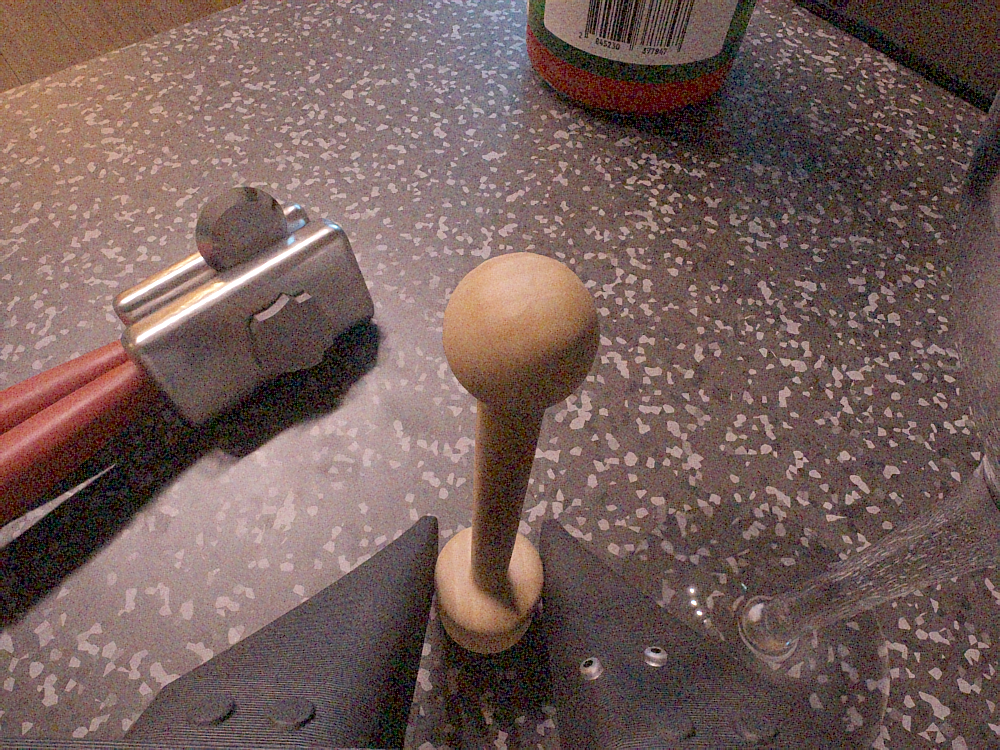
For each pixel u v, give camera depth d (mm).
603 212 203
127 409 144
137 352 137
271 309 149
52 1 1822
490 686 133
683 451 161
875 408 169
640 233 199
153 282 147
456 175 209
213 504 151
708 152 218
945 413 169
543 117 225
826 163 217
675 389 171
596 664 76
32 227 194
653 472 158
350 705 69
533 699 132
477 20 255
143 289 146
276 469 156
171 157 211
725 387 171
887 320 184
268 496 153
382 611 91
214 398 153
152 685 131
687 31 196
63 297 181
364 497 153
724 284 189
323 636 82
